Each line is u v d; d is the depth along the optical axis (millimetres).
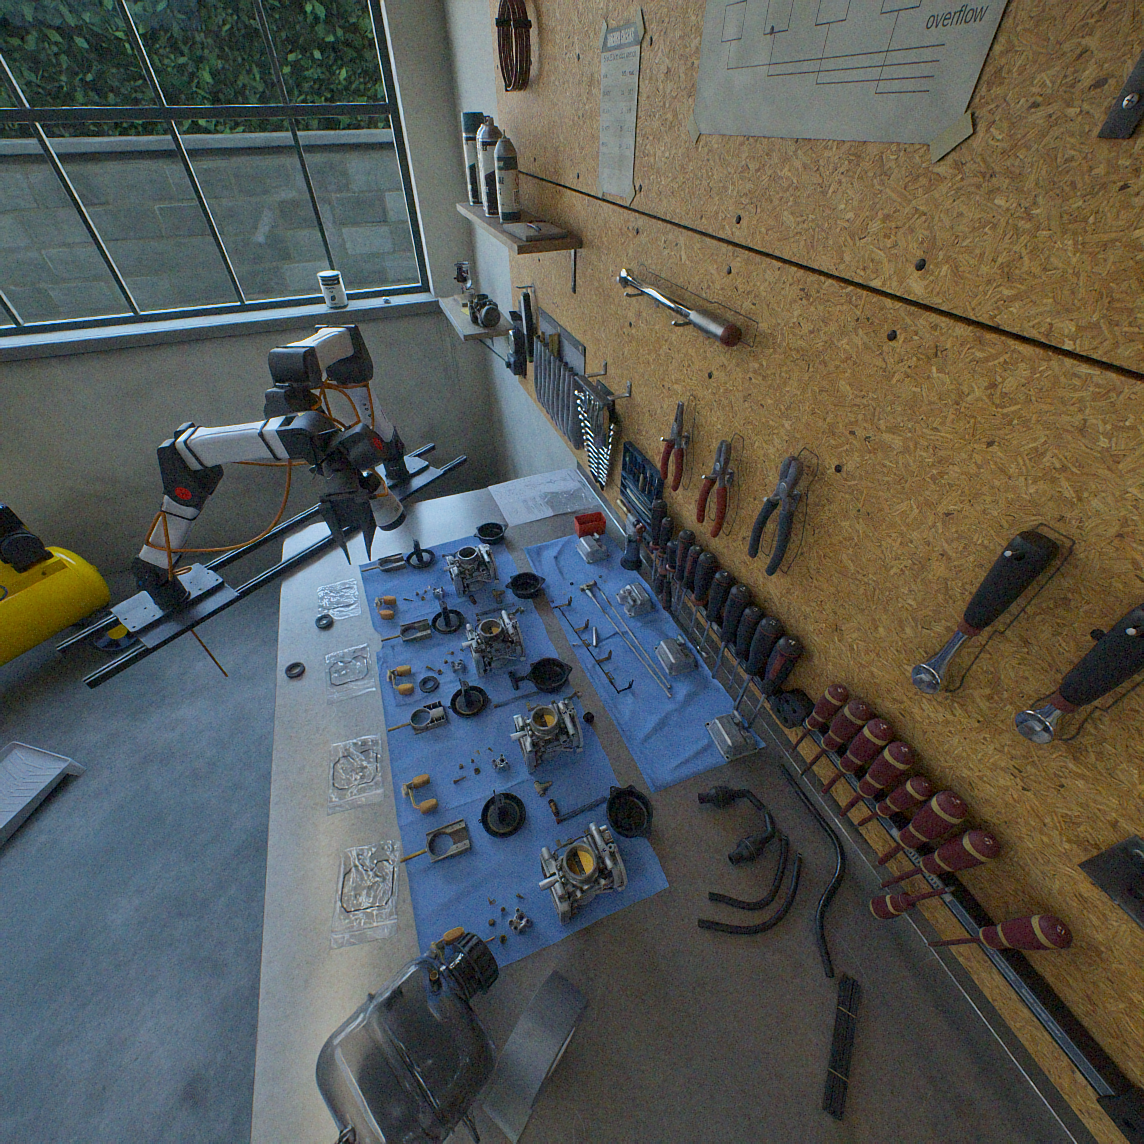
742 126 639
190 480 925
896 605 599
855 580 648
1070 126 367
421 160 2044
